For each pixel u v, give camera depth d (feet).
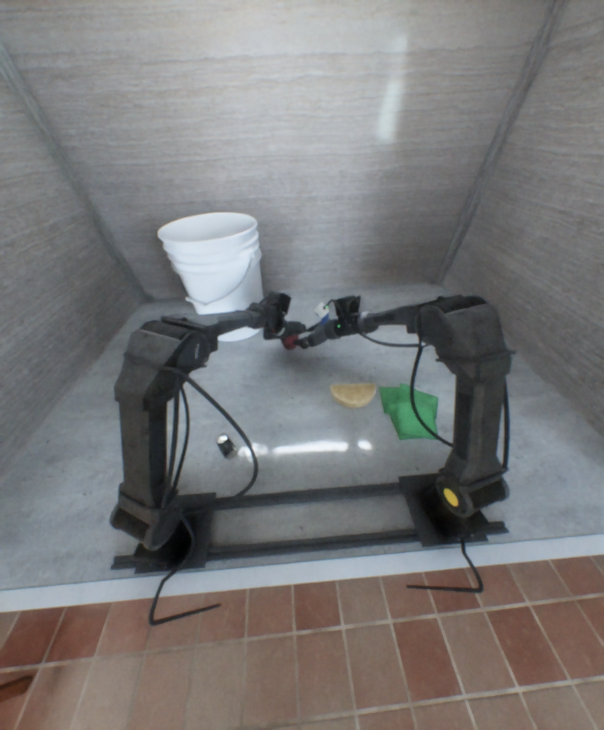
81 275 2.657
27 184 2.158
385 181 2.836
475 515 1.276
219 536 1.545
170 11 1.908
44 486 1.800
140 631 3.060
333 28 2.021
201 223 2.701
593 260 1.914
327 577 1.396
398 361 2.615
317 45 2.079
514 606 3.114
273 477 1.793
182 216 2.953
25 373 2.031
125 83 2.158
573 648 2.852
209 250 2.101
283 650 2.912
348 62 2.160
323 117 2.406
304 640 2.964
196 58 2.085
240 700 2.668
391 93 2.319
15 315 1.988
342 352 2.746
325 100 2.322
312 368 2.581
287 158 2.619
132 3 1.870
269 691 2.704
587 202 1.926
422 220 3.182
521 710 2.566
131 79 2.144
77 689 2.756
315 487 1.735
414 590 3.246
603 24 1.760
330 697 2.663
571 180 2.021
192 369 1.041
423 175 2.819
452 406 2.185
